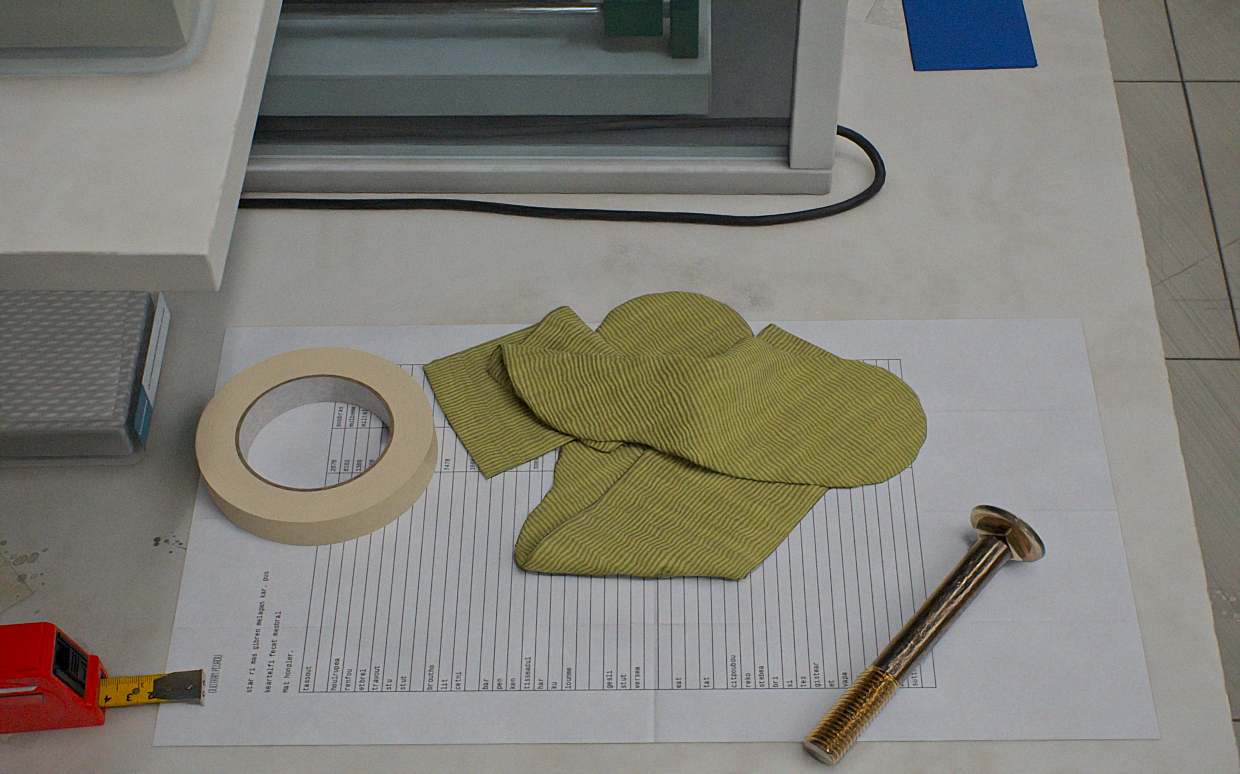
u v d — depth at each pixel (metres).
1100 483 1.009
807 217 1.128
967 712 0.926
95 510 1.012
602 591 0.973
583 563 0.967
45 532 1.004
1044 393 1.047
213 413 1.020
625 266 1.113
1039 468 1.016
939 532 0.991
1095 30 1.232
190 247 0.529
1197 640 0.949
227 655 0.955
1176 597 0.965
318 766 0.916
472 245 1.126
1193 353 2.068
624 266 1.113
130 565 0.990
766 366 1.040
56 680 0.892
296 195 1.154
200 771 0.916
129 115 0.563
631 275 1.108
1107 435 1.029
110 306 1.062
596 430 1.022
